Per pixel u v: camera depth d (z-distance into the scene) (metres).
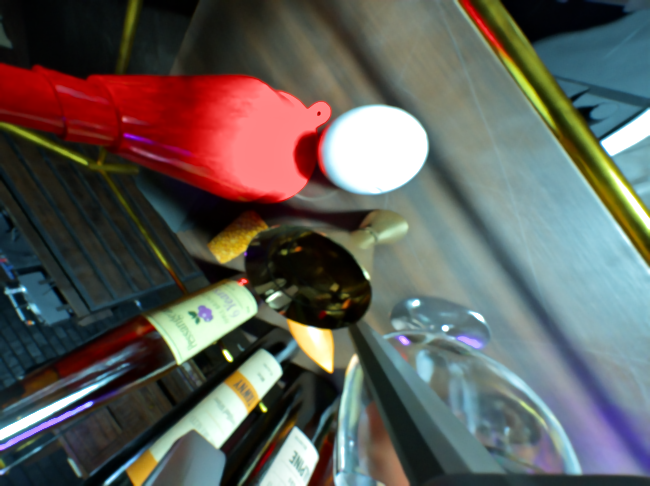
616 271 0.106
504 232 0.124
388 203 0.153
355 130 0.085
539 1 0.434
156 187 0.275
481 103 0.110
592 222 0.105
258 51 0.165
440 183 0.132
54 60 2.125
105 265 1.124
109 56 1.593
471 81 0.109
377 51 0.126
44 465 1.842
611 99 0.407
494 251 0.130
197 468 0.066
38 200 1.065
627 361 0.116
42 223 1.033
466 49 0.106
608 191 0.070
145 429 2.139
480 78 0.107
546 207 0.111
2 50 2.881
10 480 1.712
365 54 0.129
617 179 0.068
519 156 0.110
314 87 0.152
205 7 0.175
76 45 1.793
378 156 0.090
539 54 0.457
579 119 0.068
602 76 0.426
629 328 0.111
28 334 2.119
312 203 0.188
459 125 0.118
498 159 0.114
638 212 0.068
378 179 0.103
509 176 0.115
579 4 0.411
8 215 1.049
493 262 0.132
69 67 2.005
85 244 1.109
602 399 0.127
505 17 0.068
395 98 0.129
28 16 2.085
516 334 0.139
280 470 0.184
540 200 0.111
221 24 0.173
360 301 0.065
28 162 1.111
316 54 0.144
